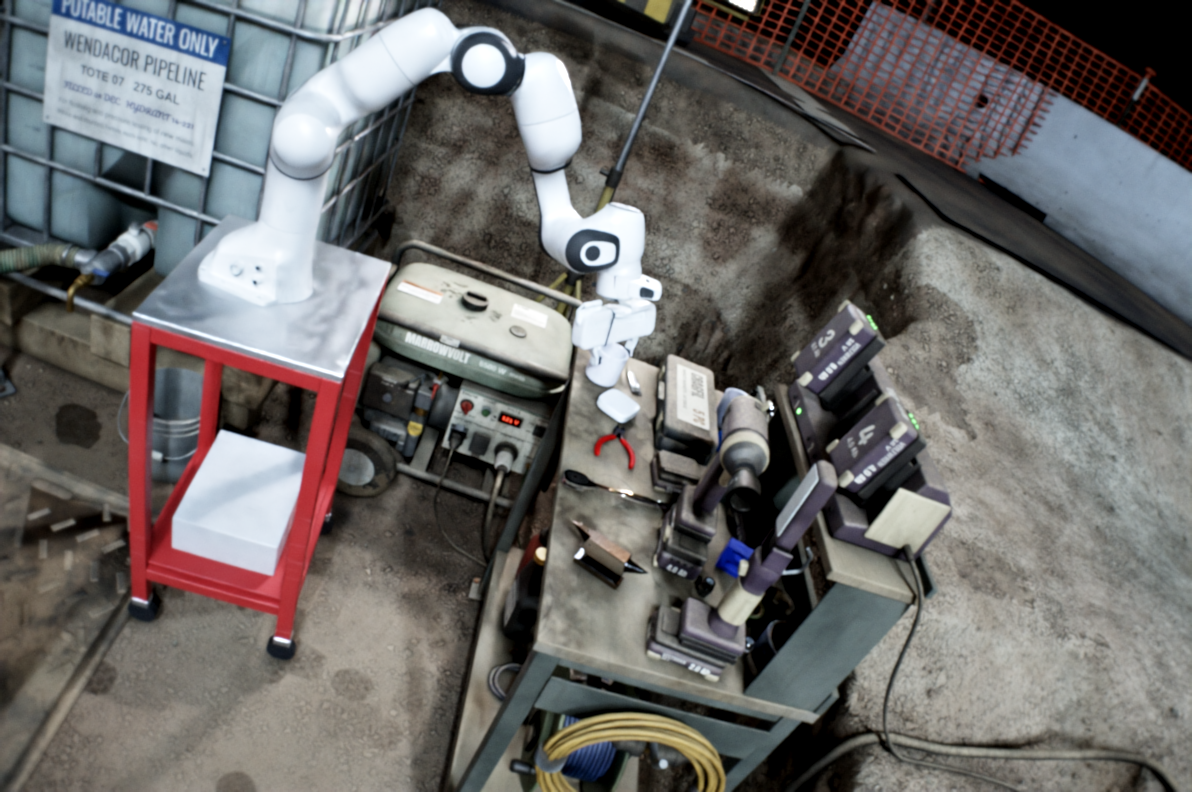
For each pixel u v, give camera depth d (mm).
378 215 2896
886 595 914
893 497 898
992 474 1678
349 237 2619
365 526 2162
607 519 1242
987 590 1223
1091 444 1992
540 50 3249
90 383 2145
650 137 3355
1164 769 968
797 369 1151
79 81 1627
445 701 1800
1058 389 2066
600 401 1496
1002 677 1162
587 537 1107
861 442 928
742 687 1048
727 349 3099
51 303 2145
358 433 2103
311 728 1601
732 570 1240
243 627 1734
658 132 3349
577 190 3397
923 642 1154
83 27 1555
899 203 2501
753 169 3397
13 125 1712
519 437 2186
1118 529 1756
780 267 3306
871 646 973
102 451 1965
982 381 1933
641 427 1511
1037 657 1193
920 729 1093
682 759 1053
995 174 4692
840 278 2627
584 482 1259
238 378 2094
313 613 1853
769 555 931
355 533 2125
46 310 2110
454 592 2096
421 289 2186
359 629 1872
